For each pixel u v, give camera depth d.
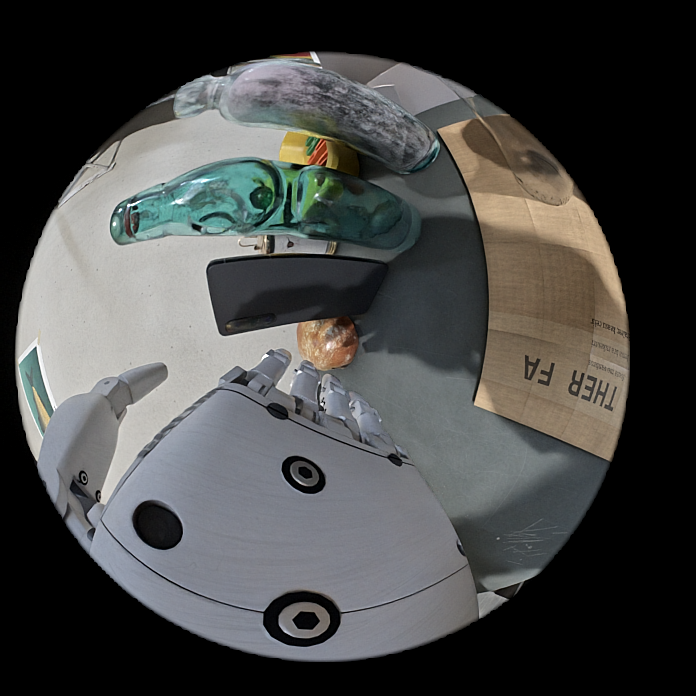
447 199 0.074
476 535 0.072
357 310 0.185
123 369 0.188
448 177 0.061
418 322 0.140
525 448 0.057
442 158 0.052
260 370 0.068
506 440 0.074
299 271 0.117
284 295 0.129
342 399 0.091
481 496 0.085
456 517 0.105
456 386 0.117
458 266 0.092
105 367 0.161
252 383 0.055
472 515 0.087
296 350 0.363
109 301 0.147
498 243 0.056
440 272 0.107
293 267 0.112
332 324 0.205
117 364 0.179
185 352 0.256
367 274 0.147
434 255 0.106
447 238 0.091
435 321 0.125
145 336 0.208
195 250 0.221
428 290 0.122
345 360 0.219
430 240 0.104
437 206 0.084
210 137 0.114
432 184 0.076
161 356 0.232
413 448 0.169
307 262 0.114
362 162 0.115
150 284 0.193
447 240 0.091
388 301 0.165
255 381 0.057
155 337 0.220
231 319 0.122
